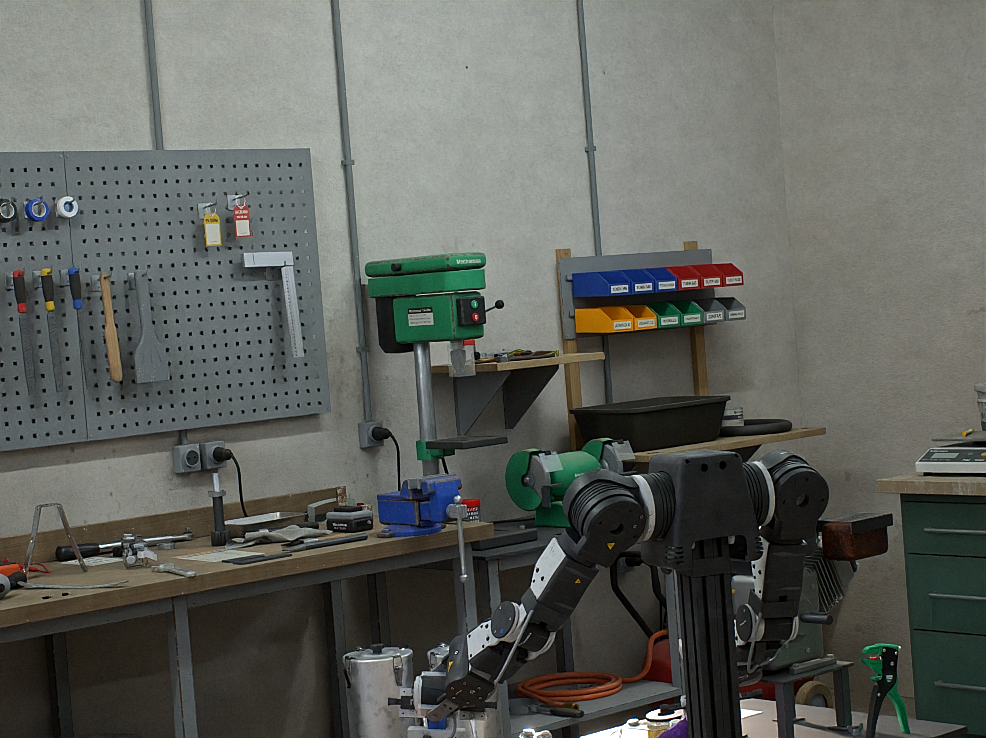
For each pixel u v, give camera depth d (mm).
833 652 7340
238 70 5780
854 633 7261
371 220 6082
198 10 5696
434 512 5188
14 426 5237
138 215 5496
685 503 2993
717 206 7094
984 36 6661
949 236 6824
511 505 6423
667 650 6420
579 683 6234
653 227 6880
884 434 7091
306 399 5850
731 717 3066
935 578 6168
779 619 3162
